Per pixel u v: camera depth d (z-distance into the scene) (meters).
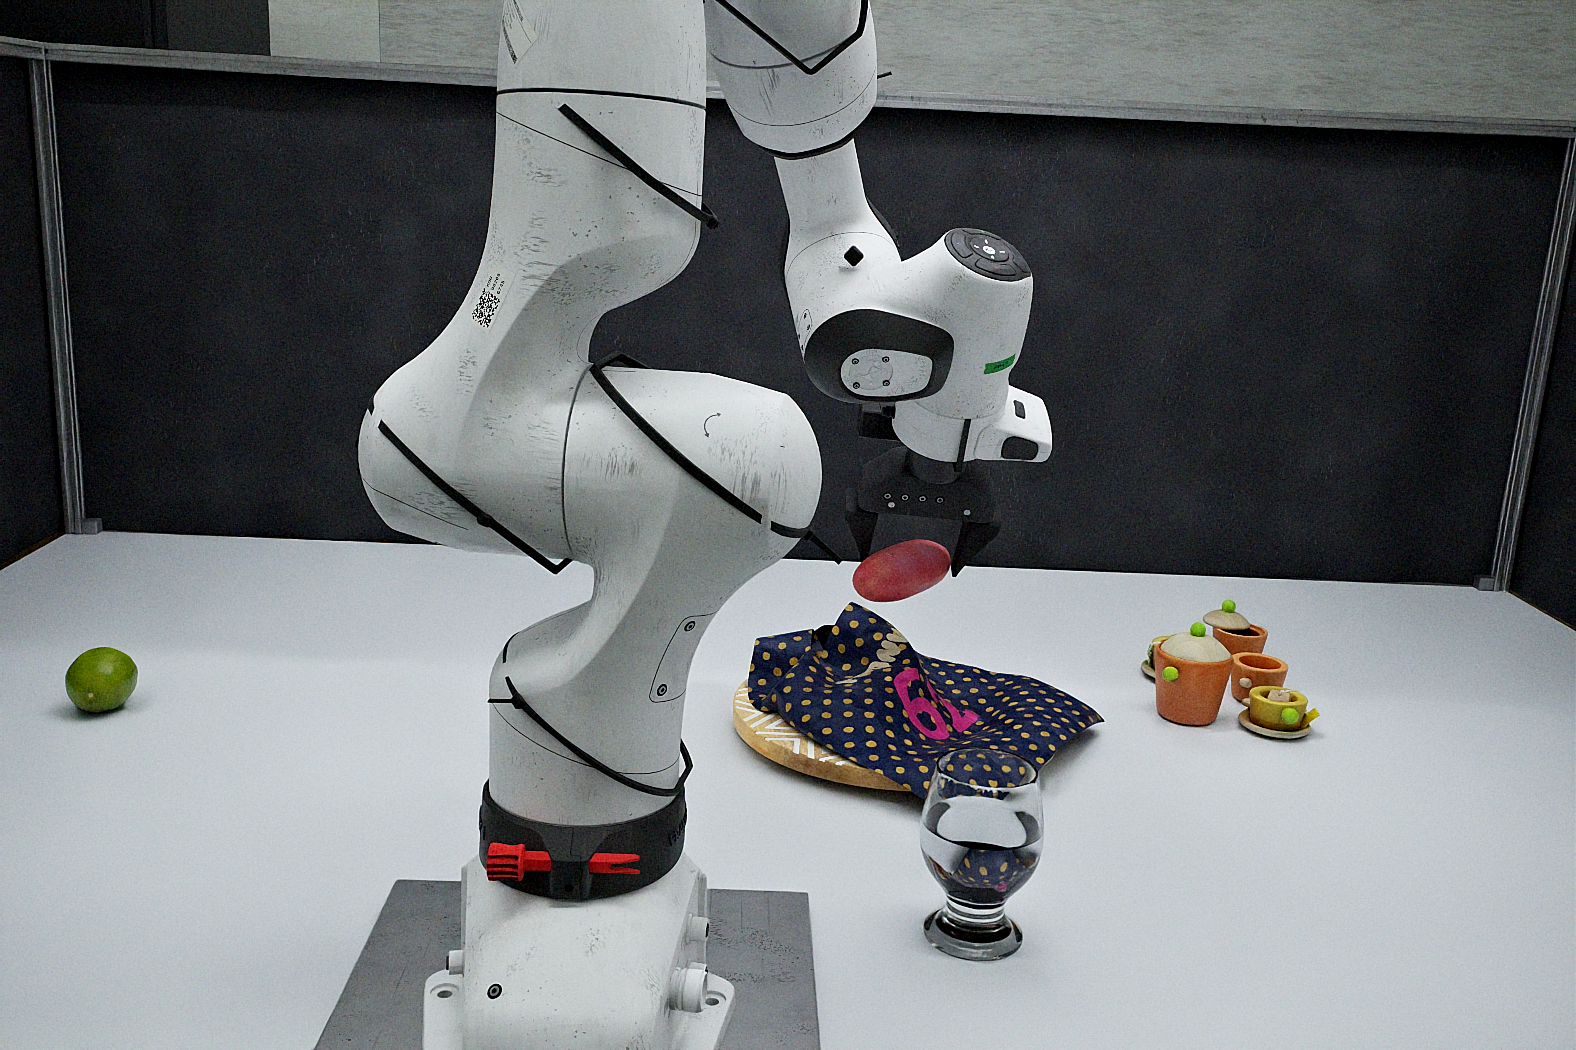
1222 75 1.938
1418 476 1.958
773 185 1.848
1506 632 1.795
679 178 0.767
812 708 1.288
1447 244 1.882
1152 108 1.809
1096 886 1.110
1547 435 1.911
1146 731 1.421
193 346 1.879
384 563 1.847
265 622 1.607
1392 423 1.935
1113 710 1.471
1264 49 1.932
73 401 1.879
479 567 1.850
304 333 1.878
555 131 0.742
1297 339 1.911
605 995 0.785
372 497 0.807
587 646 0.795
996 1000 0.953
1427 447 1.949
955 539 1.967
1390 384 1.923
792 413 0.791
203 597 1.681
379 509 0.808
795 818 1.197
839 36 0.939
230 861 1.085
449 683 1.455
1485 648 1.729
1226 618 1.600
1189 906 1.088
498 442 0.774
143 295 1.863
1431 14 1.930
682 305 1.884
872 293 1.111
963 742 1.289
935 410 1.178
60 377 1.863
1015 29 1.914
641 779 0.828
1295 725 1.417
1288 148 1.850
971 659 1.600
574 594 1.759
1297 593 1.916
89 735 1.293
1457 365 1.925
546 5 0.736
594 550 0.788
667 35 0.746
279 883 1.056
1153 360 1.911
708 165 1.840
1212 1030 0.933
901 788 1.229
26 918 0.997
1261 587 1.936
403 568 1.830
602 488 0.770
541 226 0.753
